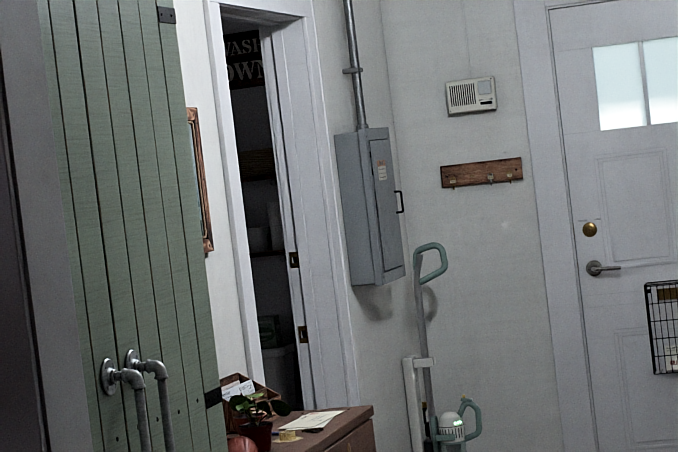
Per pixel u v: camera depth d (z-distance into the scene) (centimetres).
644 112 707.5
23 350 231.4
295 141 620.8
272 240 735.0
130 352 314.0
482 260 727.7
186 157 353.3
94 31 314.9
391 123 729.5
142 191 328.8
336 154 641.2
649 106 705.3
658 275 708.6
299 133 620.1
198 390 346.3
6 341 232.0
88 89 309.6
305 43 617.8
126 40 329.0
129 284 318.2
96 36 315.5
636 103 708.2
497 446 731.4
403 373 703.1
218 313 504.0
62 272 242.1
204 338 352.4
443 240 731.6
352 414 484.7
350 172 640.2
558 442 724.3
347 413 487.7
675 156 703.6
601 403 718.4
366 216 639.7
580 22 710.1
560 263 717.4
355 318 644.4
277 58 619.3
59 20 300.8
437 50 726.8
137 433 314.6
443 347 734.7
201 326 351.5
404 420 698.4
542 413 725.3
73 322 243.9
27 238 232.8
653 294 709.7
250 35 746.4
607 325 715.6
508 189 722.7
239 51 748.1
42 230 237.4
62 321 240.5
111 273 310.8
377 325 673.6
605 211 712.6
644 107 707.4
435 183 730.9
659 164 705.0
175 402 333.7
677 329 708.0
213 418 352.6
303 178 620.9
